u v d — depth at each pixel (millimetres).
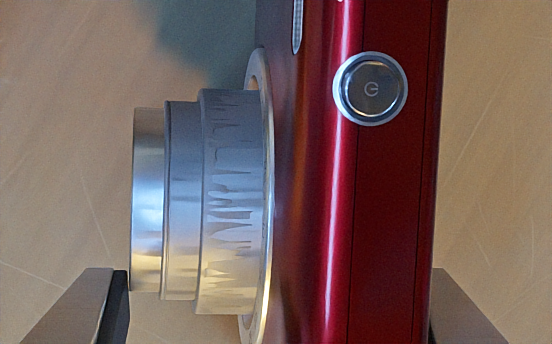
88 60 182
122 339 155
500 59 191
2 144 181
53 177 183
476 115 192
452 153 192
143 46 183
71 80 182
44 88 181
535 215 196
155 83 184
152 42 183
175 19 183
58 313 148
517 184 195
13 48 180
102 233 186
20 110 181
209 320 190
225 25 184
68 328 145
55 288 186
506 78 192
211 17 183
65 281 186
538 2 191
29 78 181
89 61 182
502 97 192
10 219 183
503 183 194
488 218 195
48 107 182
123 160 184
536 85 193
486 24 190
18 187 183
